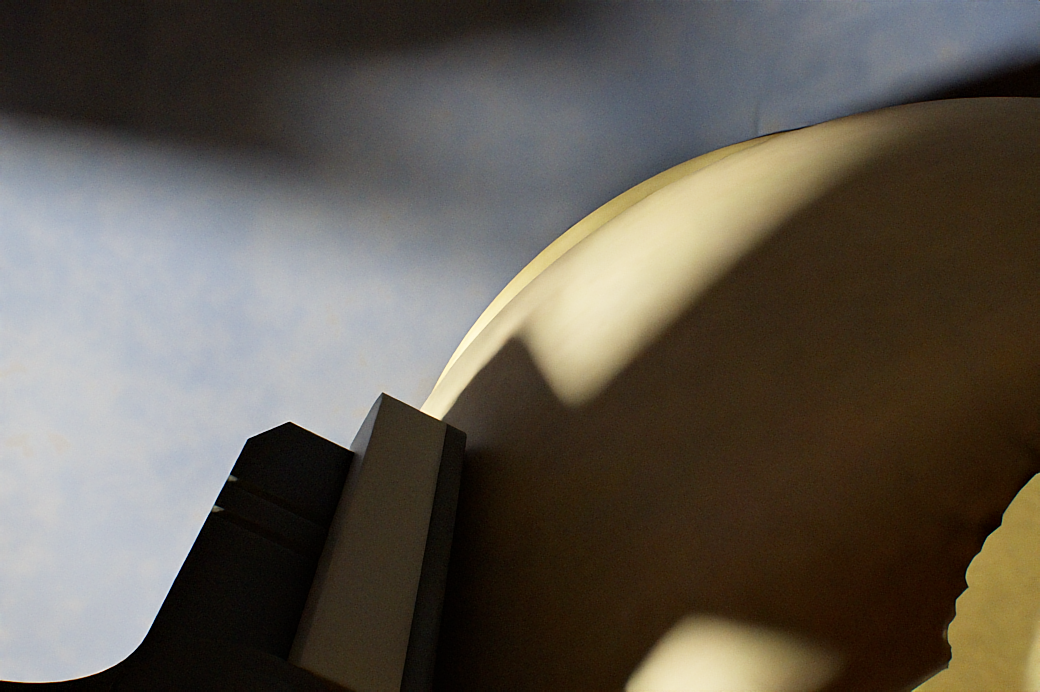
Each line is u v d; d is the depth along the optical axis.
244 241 0.128
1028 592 0.152
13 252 0.122
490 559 0.085
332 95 0.123
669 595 0.070
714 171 0.107
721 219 0.096
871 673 0.068
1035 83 0.141
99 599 0.144
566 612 0.076
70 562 0.141
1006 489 0.066
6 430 0.131
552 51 0.126
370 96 0.124
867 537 0.066
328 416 0.140
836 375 0.075
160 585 0.145
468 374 0.106
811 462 0.071
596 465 0.082
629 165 0.134
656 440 0.080
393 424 0.088
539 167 0.131
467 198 0.131
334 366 0.137
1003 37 0.137
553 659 0.074
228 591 0.069
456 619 0.084
